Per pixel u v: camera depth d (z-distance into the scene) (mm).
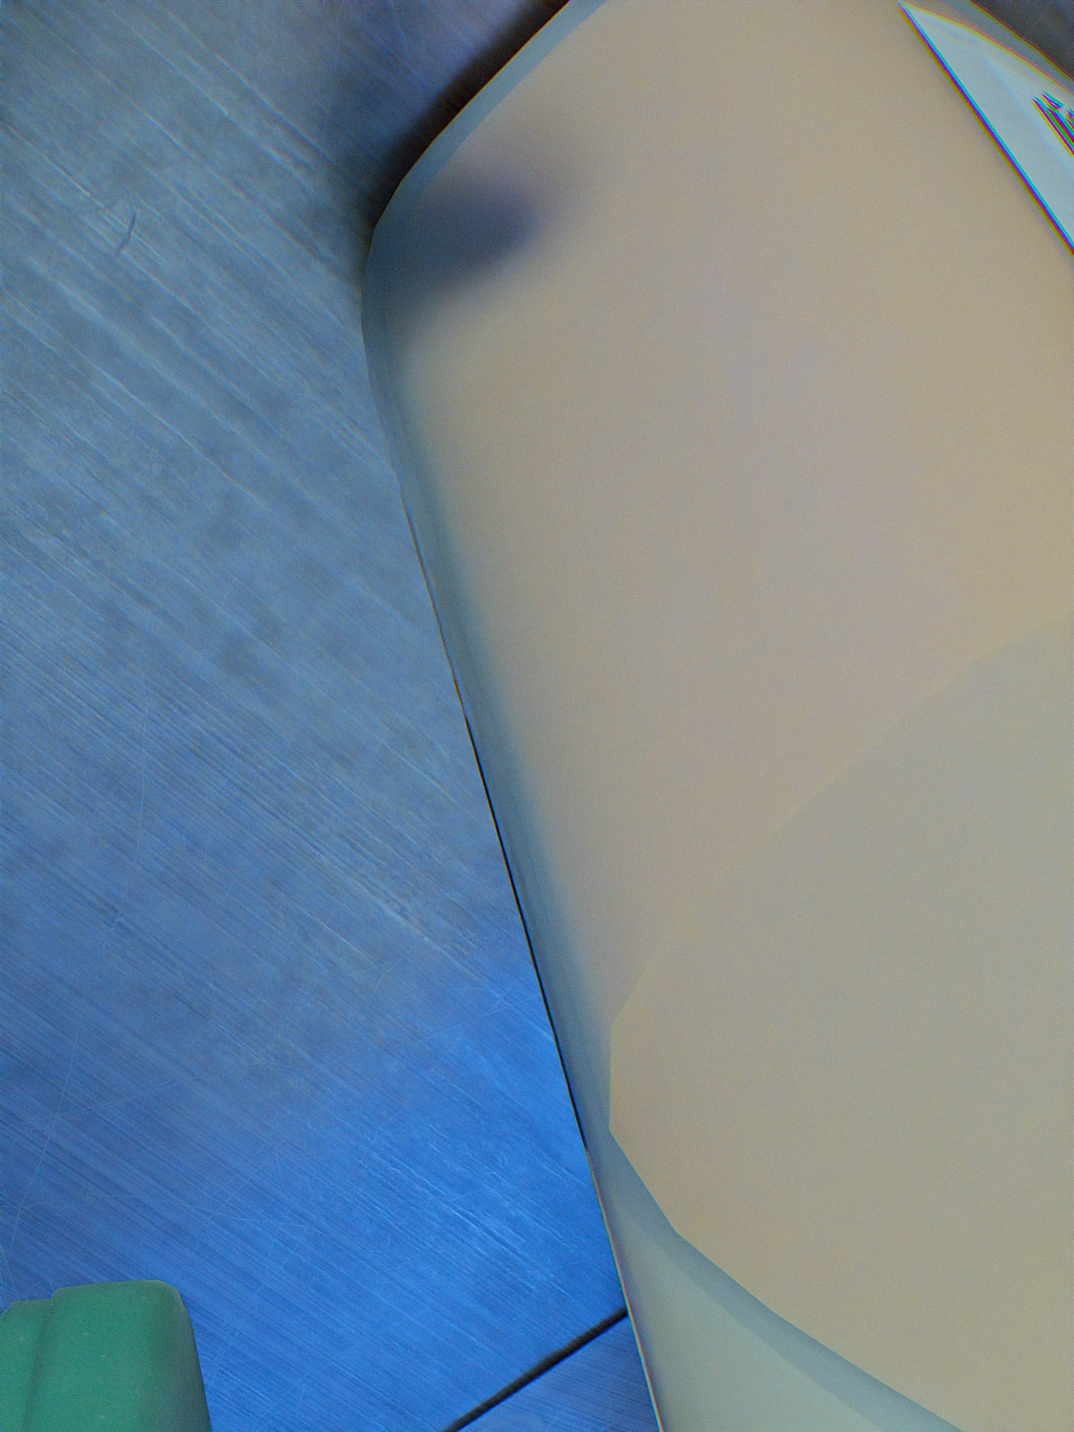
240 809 295
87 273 257
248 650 283
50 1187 325
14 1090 316
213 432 268
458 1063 318
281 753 291
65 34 243
